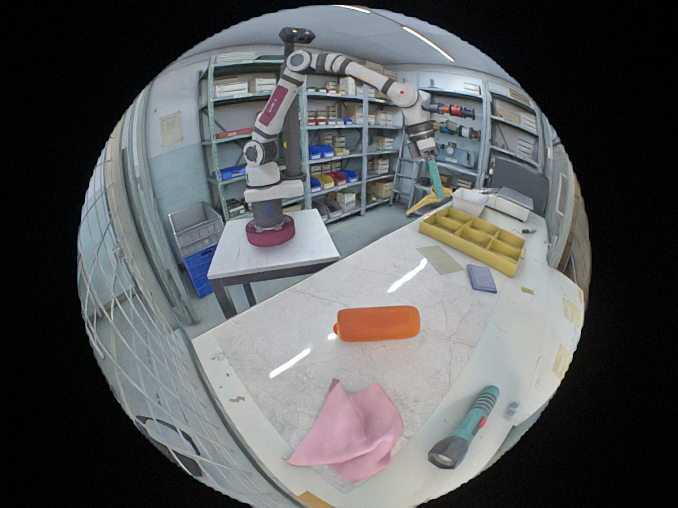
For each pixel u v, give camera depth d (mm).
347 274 579
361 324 373
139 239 350
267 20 828
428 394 311
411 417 281
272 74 1808
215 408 315
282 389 329
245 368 358
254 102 1874
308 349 397
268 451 239
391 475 204
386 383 336
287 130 623
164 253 1182
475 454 196
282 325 444
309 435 264
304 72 443
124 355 1149
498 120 1729
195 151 1730
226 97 1338
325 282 554
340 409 290
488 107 1612
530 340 359
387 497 167
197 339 402
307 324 447
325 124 2125
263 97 1707
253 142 574
